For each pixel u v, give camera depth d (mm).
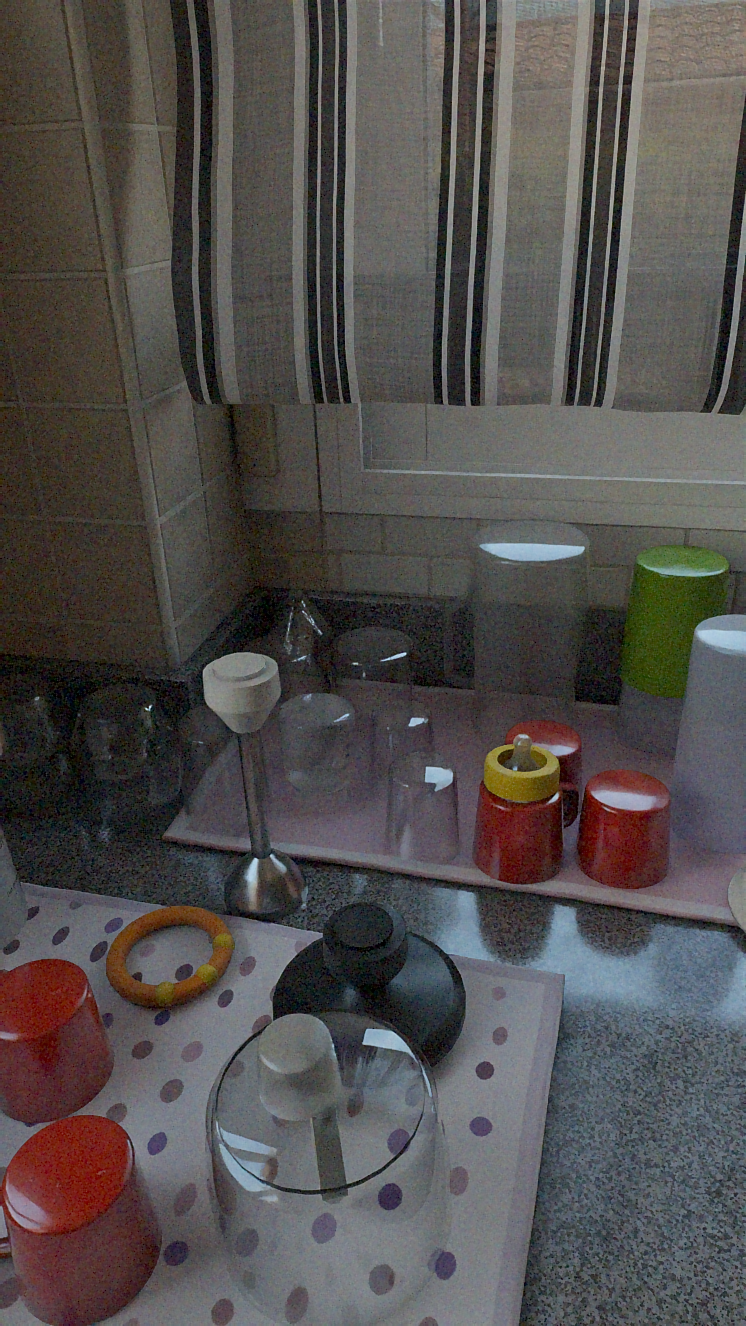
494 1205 501
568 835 780
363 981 570
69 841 807
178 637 867
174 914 692
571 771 777
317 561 1006
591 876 725
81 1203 444
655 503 883
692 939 675
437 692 997
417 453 967
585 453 923
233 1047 602
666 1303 461
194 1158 535
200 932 693
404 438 963
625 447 911
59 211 703
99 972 663
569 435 920
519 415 923
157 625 855
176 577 853
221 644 915
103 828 821
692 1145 534
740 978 641
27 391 778
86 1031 561
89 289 724
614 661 949
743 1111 552
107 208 694
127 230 723
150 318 768
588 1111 556
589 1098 564
